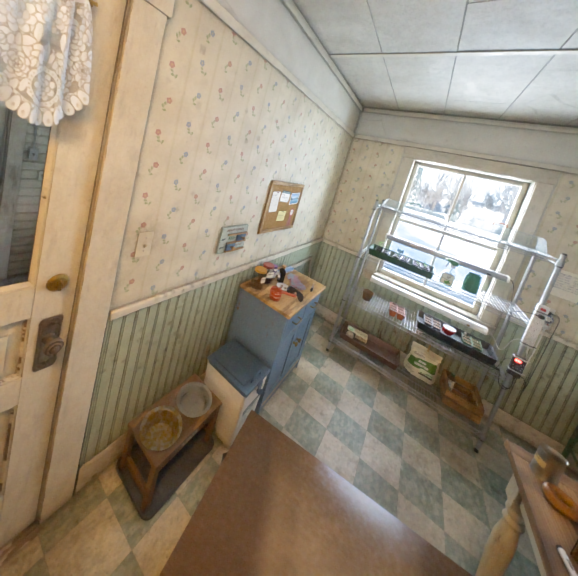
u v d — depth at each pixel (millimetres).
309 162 2162
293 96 1656
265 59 1334
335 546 875
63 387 936
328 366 2290
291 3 1339
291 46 1484
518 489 1017
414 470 1606
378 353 2403
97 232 869
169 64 921
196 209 1244
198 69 1025
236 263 1687
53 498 1039
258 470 1031
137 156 906
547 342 2000
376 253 2332
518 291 2044
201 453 1397
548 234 2026
